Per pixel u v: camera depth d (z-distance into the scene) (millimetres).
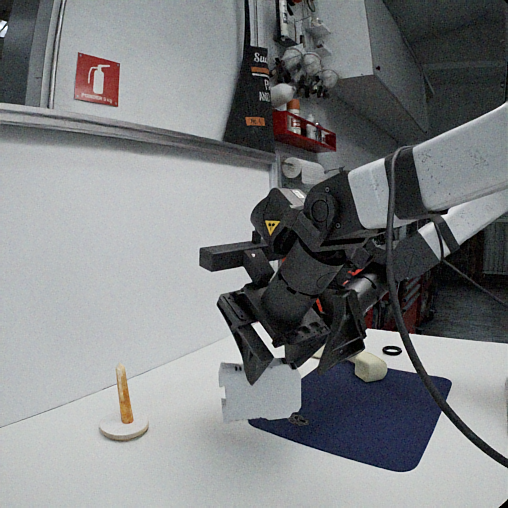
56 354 607
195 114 1296
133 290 754
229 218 1014
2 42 2220
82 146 631
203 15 1278
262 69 1438
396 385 681
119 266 721
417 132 3303
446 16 4086
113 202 700
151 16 1077
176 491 406
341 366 795
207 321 959
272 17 1641
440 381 675
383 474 422
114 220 705
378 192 293
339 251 386
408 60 2998
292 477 435
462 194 243
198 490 410
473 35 4338
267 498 395
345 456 470
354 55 1923
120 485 409
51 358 598
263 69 1442
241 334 424
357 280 556
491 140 214
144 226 770
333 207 320
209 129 1364
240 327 430
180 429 560
